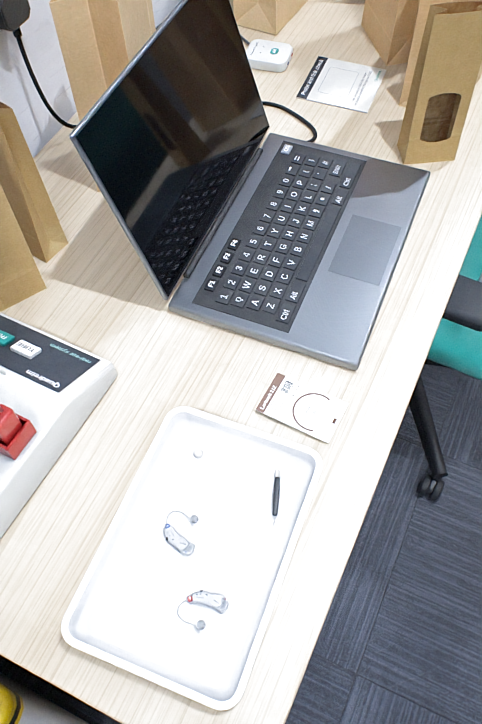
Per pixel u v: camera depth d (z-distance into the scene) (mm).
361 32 1087
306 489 651
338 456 678
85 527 644
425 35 787
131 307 789
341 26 1098
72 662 578
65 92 981
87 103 787
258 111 891
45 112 956
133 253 836
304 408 701
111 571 617
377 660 1252
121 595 605
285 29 1097
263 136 911
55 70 944
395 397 713
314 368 736
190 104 754
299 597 603
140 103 679
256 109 885
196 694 544
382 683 1231
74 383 673
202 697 543
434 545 1368
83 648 565
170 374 737
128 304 792
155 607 599
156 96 700
